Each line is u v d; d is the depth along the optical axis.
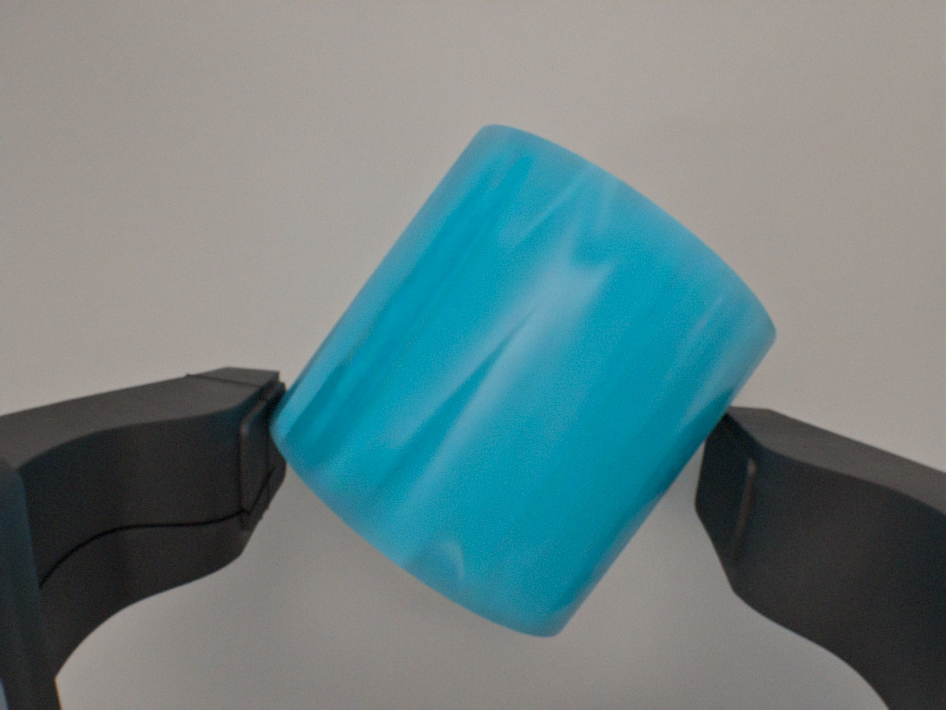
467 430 0.084
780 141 0.135
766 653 0.133
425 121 0.137
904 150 0.134
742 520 0.095
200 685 0.137
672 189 0.136
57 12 0.141
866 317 0.134
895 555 0.078
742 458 0.095
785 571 0.089
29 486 0.067
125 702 0.138
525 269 0.085
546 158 0.088
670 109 0.136
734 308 0.088
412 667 0.136
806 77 0.135
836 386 0.134
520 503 0.085
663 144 0.136
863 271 0.134
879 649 0.079
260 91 0.139
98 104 0.140
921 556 0.074
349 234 0.138
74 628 0.076
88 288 0.139
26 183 0.140
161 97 0.139
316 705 0.136
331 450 0.088
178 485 0.086
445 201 0.096
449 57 0.138
